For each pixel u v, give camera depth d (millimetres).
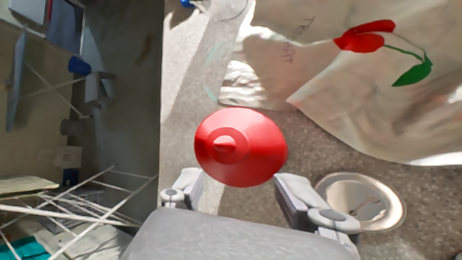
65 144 2344
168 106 445
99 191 1828
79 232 1549
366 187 225
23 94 2000
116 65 2031
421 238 199
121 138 1825
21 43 1719
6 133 1866
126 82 1881
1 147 1829
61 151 2236
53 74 2265
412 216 205
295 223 70
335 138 252
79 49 2682
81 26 2732
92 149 2138
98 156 2043
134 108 1754
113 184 1818
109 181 1865
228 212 329
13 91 1683
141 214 1538
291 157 280
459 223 186
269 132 154
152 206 1474
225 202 334
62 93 2343
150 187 1511
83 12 2746
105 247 1225
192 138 393
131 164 1688
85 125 2301
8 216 1786
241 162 155
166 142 436
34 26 3580
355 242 56
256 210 301
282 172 285
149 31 1749
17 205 1912
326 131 258
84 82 2461
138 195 1586
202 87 392
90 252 1169
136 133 1695
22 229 1545
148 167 1551
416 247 200
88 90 1962
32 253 941
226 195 334
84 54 2560
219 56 376
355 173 232
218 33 383
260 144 152
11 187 800
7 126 1679
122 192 1720
